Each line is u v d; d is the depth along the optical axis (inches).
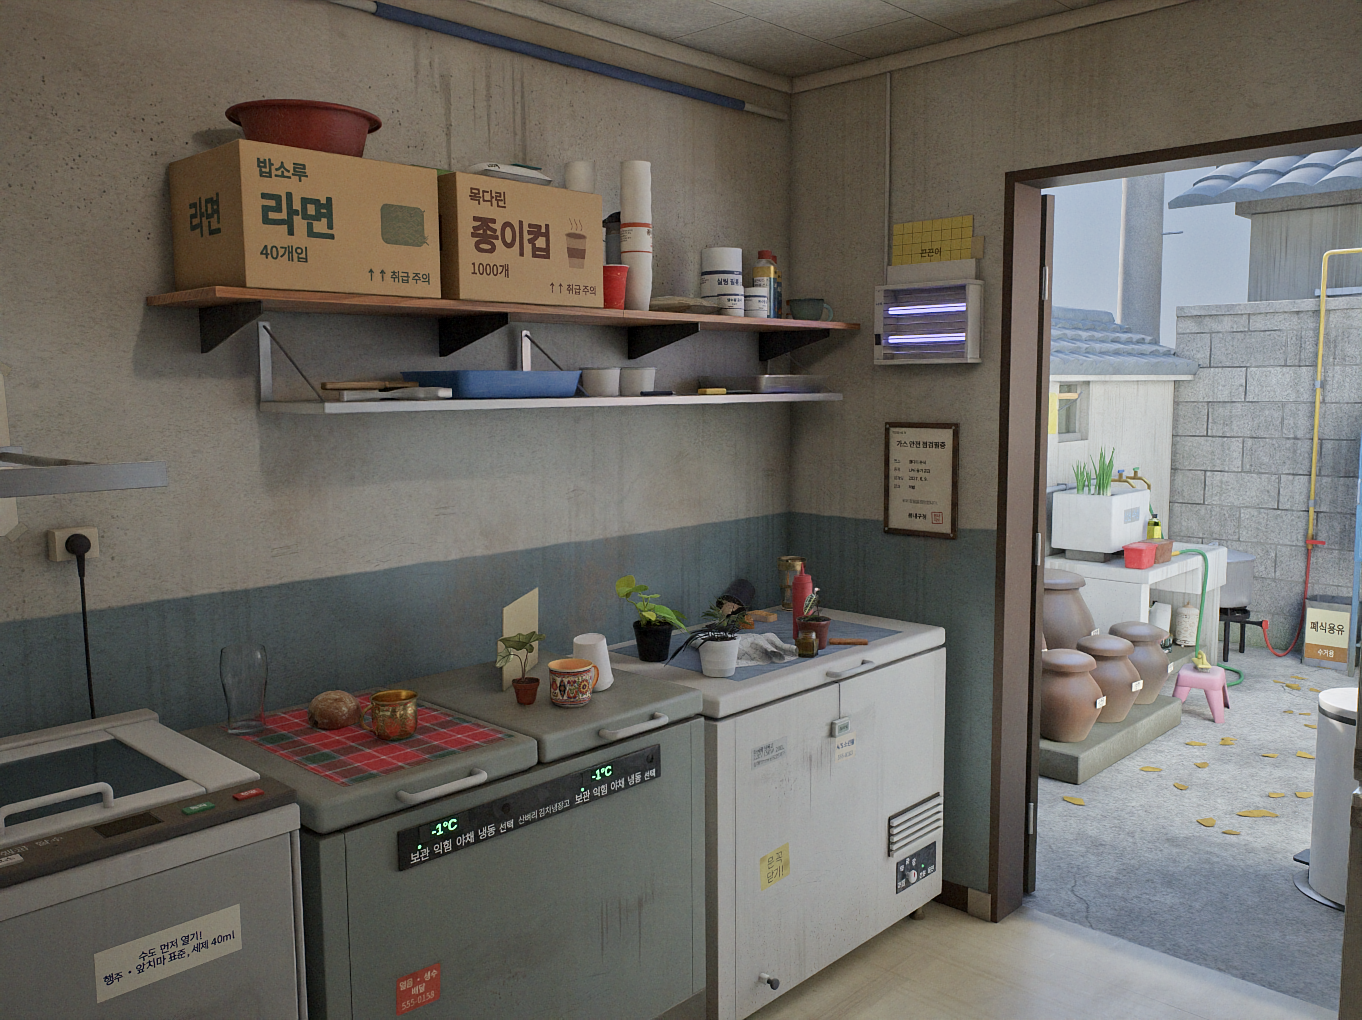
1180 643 230.12
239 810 64.24
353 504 96.23
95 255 80.01
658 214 120.14
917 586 128.25
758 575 136.69
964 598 124.17
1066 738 171.83
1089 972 114.29
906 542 128.78
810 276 135.00
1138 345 253.46
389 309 88.47
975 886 126.29
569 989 85.63
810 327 122.48
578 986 86.30
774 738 101.96
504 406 93.39
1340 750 126.29
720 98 124.13
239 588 89.42
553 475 112.12
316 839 69.76
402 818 73.65
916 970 114.94
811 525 138.07
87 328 79.96
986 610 122.42
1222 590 237.59
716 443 129.45
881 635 118.81
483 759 78.17
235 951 64.66
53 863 57.23
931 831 122.69
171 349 84.29
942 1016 106.58
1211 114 102.31
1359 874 71.05
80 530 79.17
